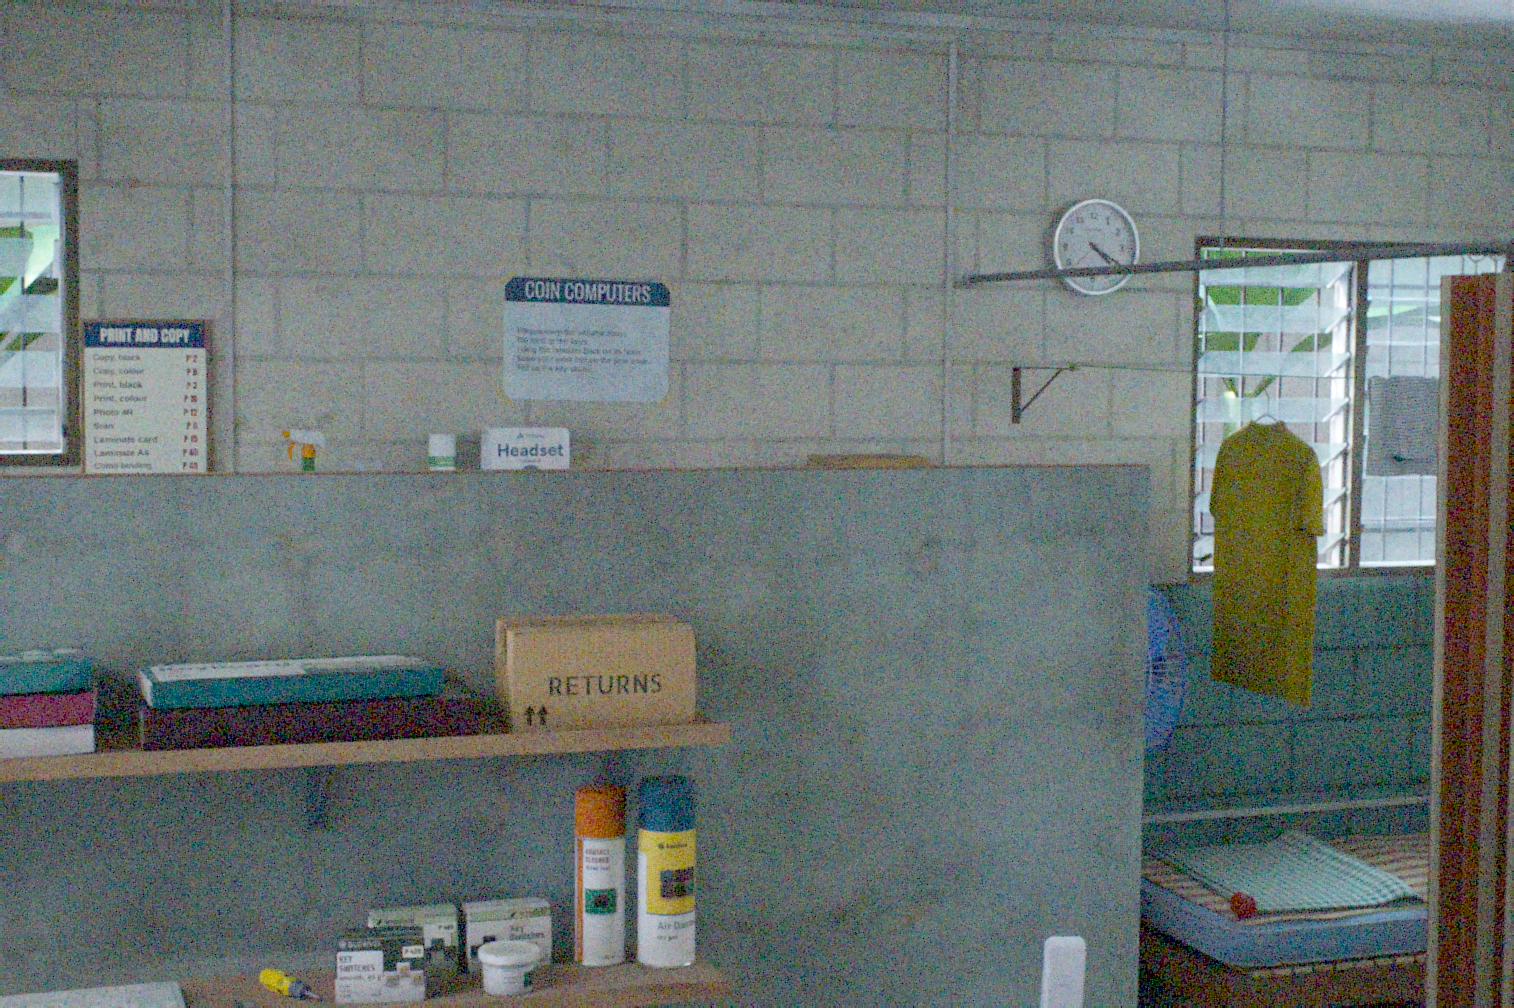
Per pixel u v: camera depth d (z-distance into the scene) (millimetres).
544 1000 2238
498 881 2408
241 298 5011
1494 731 3541
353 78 5057
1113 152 5713
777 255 5429
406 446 5160
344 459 5115
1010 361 5660
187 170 4950
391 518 2340
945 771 2576
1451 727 3648
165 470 4960
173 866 2291
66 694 2105
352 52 5052
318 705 2180
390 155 5098
